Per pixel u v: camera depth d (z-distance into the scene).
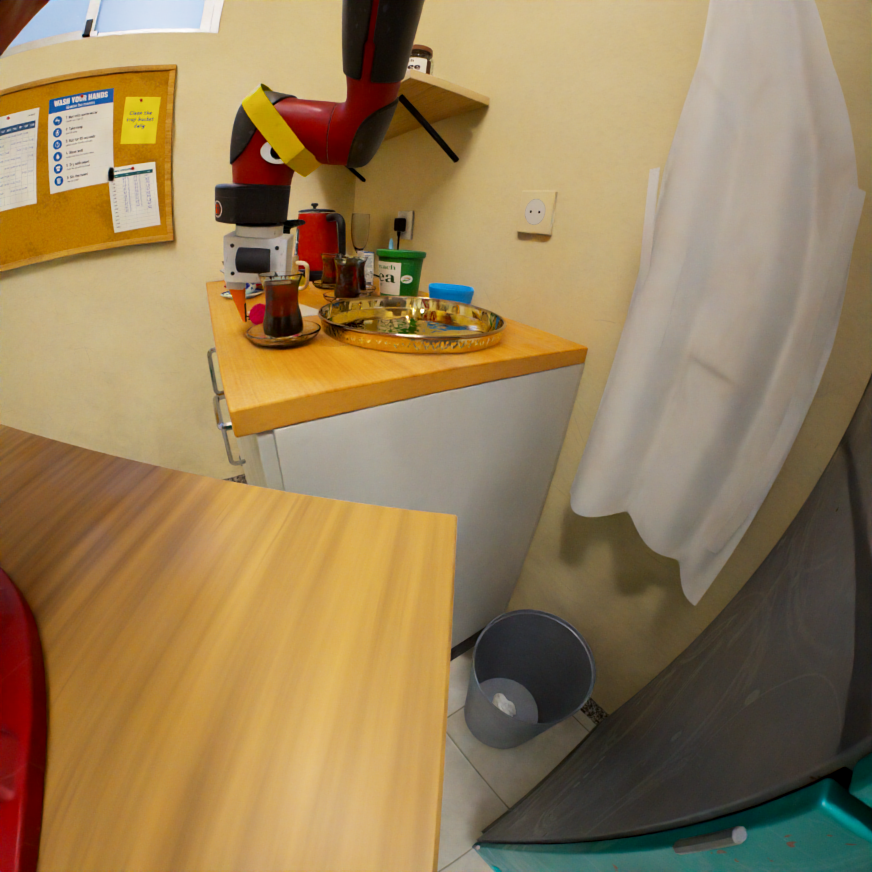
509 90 0.558
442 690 0.104
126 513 0.148
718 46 0.228
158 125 0.677
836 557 0.163
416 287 0.786
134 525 0.142
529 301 0.678
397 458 0.431
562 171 0.536
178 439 1.169
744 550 0.422
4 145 0.388
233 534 0.152
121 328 0.894
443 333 0.550
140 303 0.905
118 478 0.169
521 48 0.499
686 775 0.143
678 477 0.423
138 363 0.974
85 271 0.748
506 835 0.340
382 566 0.150
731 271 0.326
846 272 0.219
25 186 0.498
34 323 0.691
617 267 0.512
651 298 0.407
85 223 0.676
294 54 0.797
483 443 0.521
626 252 0.492
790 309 0.295
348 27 0.240
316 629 0.118
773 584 0.279
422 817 0.066
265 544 0.151
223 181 0.899
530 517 0.742
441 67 0.676
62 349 0.783
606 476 0.522
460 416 0.466
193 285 0.994
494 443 0.538
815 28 0.128
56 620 0.087
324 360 0.407
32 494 0.138
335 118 0.337
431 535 0.170
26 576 0.096
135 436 1.054
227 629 0.110
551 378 0.556
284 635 0.114
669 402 0.450
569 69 0.448
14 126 0.382
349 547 0.157
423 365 0.418
